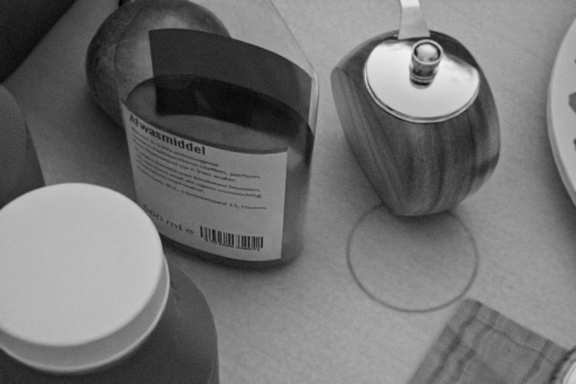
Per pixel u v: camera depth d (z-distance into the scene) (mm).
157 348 324
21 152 380
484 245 585
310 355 553
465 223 591
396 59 536
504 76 637
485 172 550
